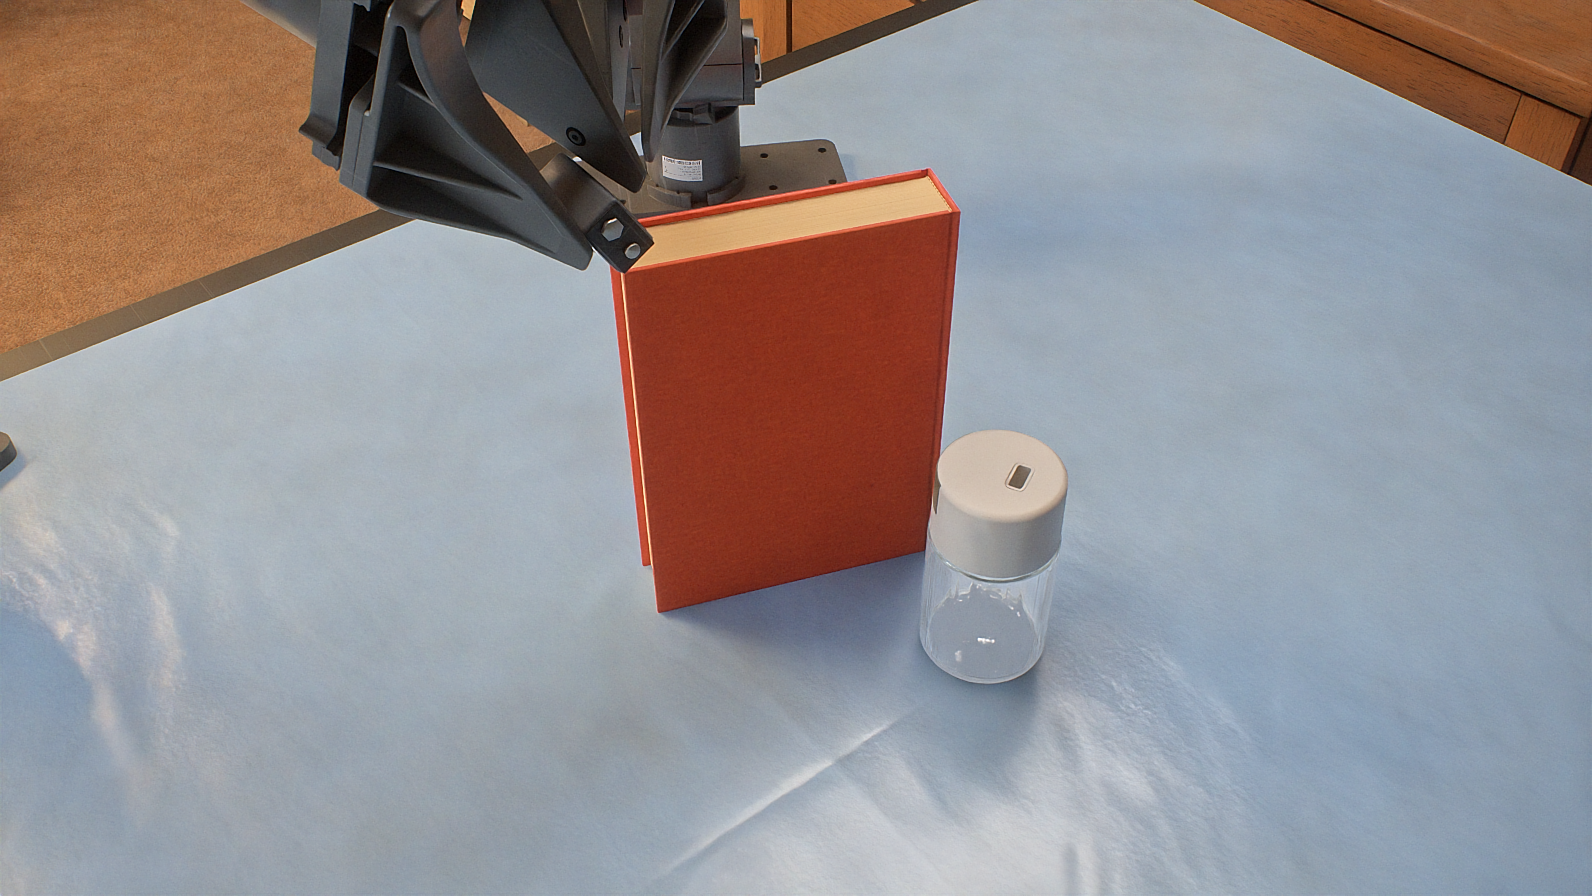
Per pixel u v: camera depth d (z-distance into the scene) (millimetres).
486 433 825
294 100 2692
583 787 654
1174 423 826
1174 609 726
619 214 516
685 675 699
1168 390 846
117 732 678
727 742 671
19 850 633
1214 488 788
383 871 624
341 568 751
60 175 2517
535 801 649
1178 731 673
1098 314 898
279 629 722
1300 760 661
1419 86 1356
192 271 2311
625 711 684
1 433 813
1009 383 852
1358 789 649
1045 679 695
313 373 864
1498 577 740
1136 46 1143
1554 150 1281
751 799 648
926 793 650
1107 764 660
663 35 539
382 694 692
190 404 845
